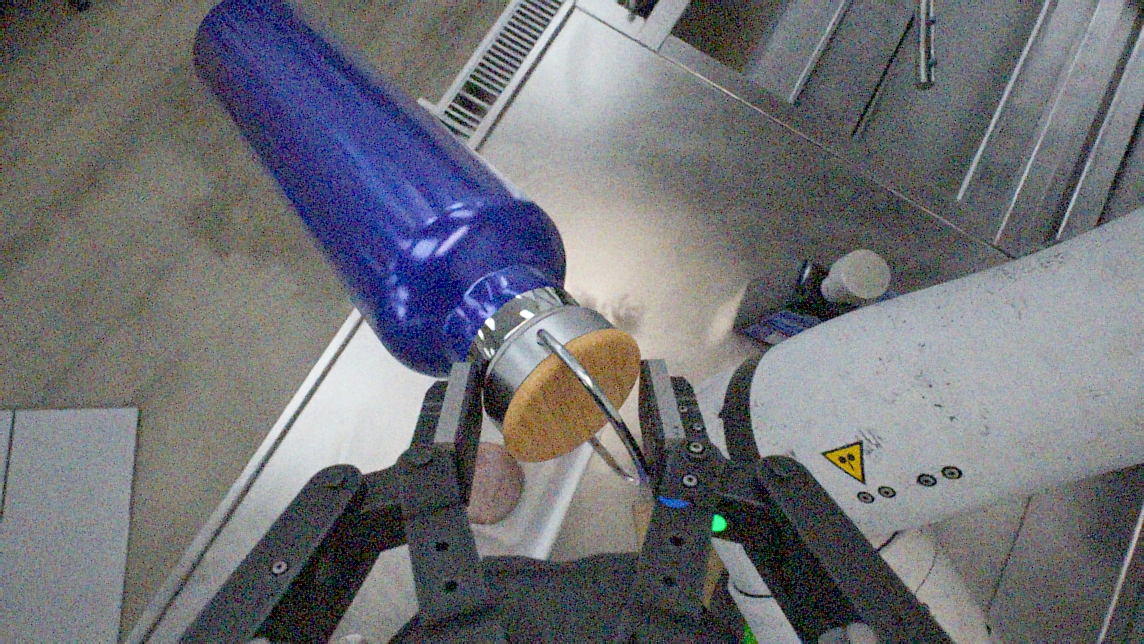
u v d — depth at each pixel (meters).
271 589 0.114
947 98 0.848
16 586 1.328
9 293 1.448
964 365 0.267
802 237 0.680
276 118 0.248
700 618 0.109
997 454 0.266
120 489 1.383
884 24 0.859
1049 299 0.246
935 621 0.107
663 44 0.713
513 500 0.584
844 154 0.708
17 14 1.581
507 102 0.671
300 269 1.522
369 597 0.570
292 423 0.593
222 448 1.426
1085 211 0.723
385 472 0.146
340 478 0.136
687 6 0.729
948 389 0.271
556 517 0.501
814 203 0.690
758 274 0.667
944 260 0.691
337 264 0.215
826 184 0.696
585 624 0.108
